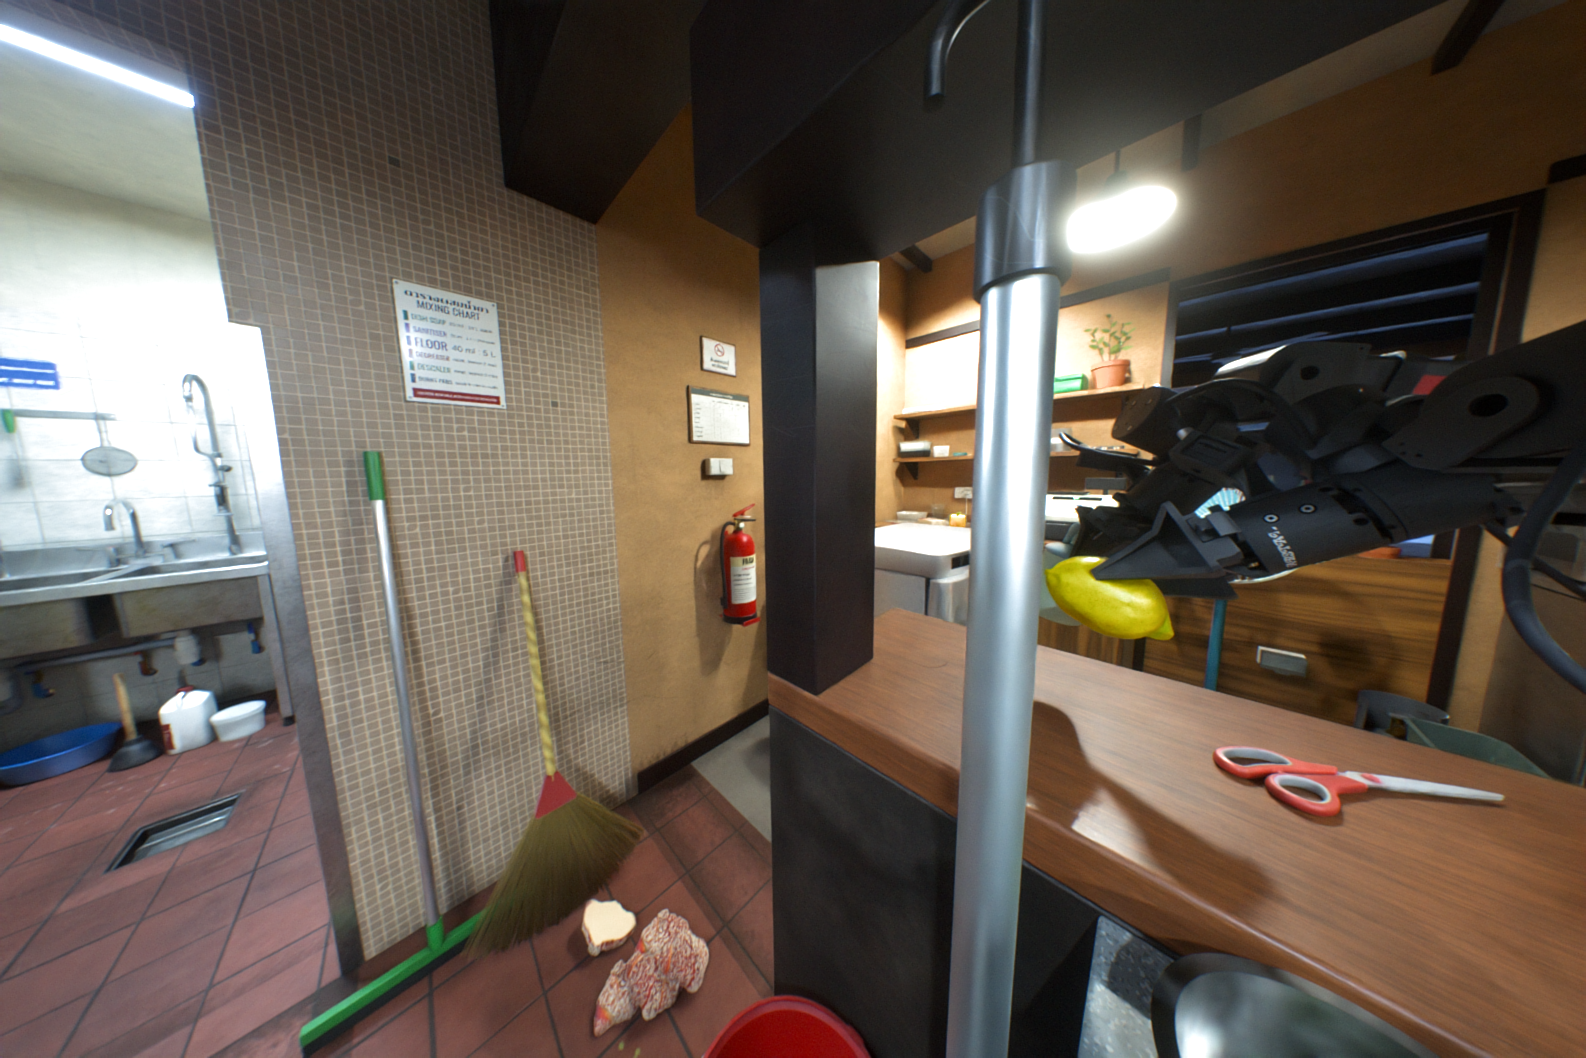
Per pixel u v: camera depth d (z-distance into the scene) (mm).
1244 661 1717
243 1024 870
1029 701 129
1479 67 1224
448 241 992
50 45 1129
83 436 1824
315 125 827
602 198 1115
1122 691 518
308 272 836
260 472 811
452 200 991
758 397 1778
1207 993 221
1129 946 284
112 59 717
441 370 1000
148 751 1706
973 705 136
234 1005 902
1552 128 1156
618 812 1407
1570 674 158
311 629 878
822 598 510
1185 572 291
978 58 278
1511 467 217
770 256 499
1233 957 228
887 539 1621
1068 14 251
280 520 834
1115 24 257
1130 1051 233
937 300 2527
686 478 1541
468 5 983
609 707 1387
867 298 533
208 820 1466
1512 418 200
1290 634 1617
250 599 1875
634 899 1118
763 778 1556
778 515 534
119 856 1277
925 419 2662
